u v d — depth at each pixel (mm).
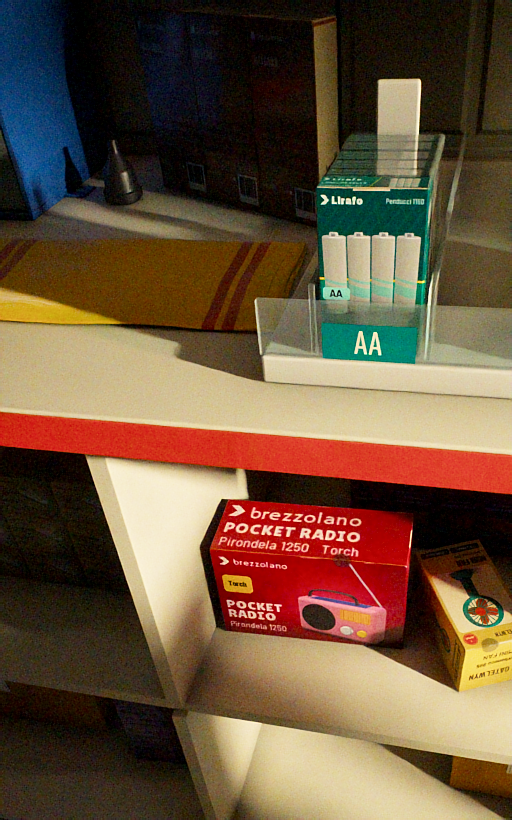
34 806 1110
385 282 423
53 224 729
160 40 681
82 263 639
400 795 1088
